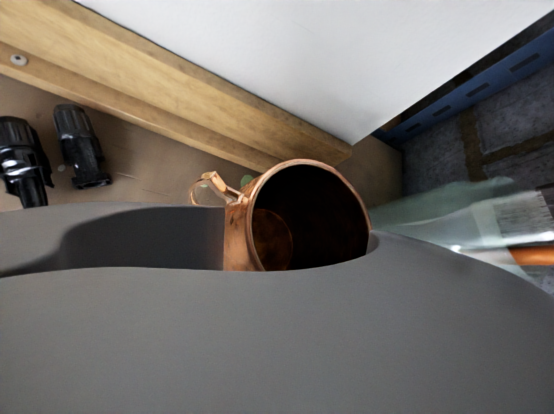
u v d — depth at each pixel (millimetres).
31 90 155
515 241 151
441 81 134
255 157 207
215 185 114
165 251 63
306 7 111
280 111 172
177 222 66
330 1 107
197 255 77
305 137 182
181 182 184
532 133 212
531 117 217
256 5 114
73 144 144
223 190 119
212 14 122
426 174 299
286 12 115
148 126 178
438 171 285
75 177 141
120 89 167
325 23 116
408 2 103
